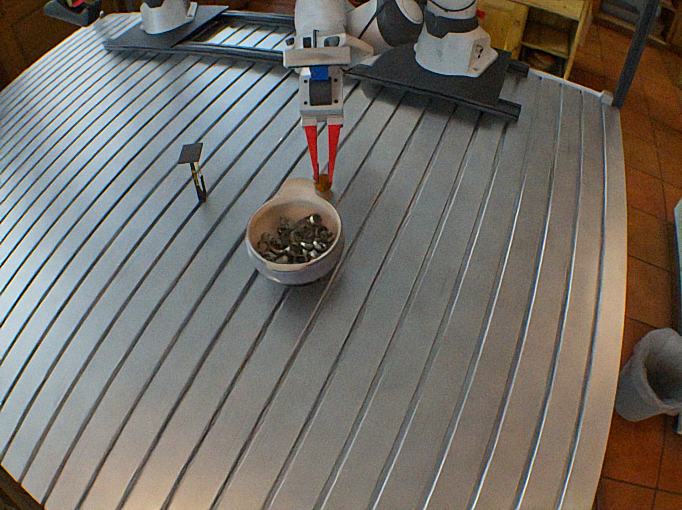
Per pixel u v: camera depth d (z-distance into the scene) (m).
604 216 0.754
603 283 0.663
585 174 0.811
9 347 0.605
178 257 0.705
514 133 0.878
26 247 0.727
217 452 0.528
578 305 0.642
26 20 1.879
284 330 0.629
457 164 0.819
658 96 2.562
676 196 1.963
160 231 0.738
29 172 0.867
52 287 0.683
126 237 0.732
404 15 0.635
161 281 0.679
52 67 1.184
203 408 0.562
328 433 0.545
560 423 0.538
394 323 0.634
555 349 0.614
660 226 1.839
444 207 0.758
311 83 0.625
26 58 2.021
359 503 0.492
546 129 0.891
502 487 0.494
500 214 0.748
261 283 0.675
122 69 1.099
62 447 0.515
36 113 1.016
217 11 1.209
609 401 0.549
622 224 0.736
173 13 1.125
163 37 1.125
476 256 0.698
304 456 0.527
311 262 0.593
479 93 0.901
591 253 0.699
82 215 0.774
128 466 0.509
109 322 0.635
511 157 0.833
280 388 0.592
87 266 0.698
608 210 0.756
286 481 0.508
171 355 0.606
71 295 0.670
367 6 0.657
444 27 0.856
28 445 0.510
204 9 1.230
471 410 0.557
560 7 1.850
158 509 0.478
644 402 1.172
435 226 0.733
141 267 0.695
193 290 0.669
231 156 0.842
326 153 0.839
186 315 0.644
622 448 1.269
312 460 0.524
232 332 0.628
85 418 0.545
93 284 0.676
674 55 3.076
